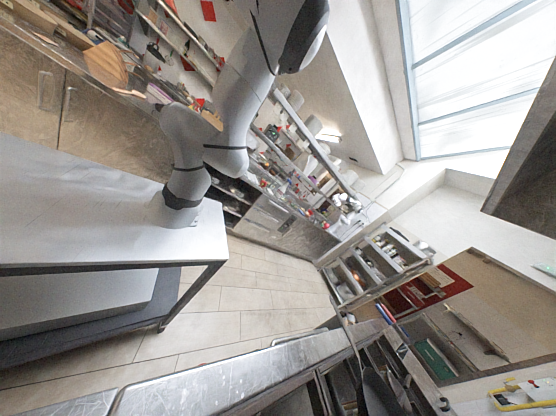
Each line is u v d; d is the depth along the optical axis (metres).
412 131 1.847
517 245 1.494
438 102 1.489
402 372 0.630
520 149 0.529
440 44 1.153
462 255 3.090
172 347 0.729
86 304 0.481
